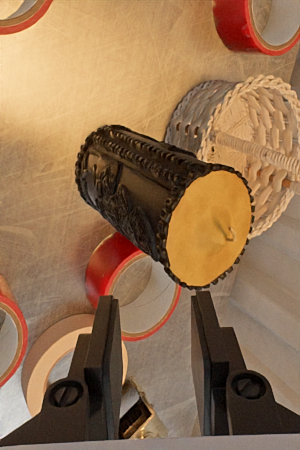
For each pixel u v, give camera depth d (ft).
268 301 1.639
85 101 1.165
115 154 1.055
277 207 1.408
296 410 1.545
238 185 0.855
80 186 1.200
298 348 1.506
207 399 0.373
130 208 0.916
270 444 0.228
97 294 1.250
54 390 0.351
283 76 1.552
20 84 1.058
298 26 1.309
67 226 1.253
